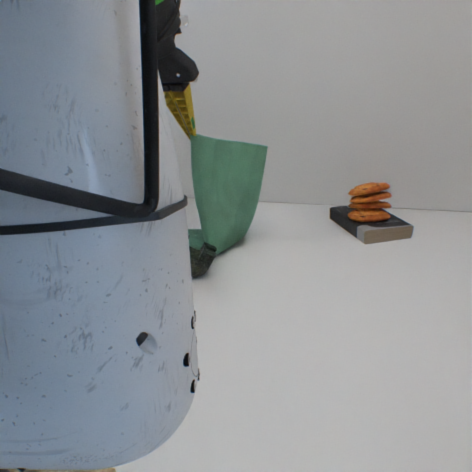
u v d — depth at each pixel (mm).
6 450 193
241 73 1047
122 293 185
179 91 737
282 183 1124
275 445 413
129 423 200
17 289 171
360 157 1035
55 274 172
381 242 860
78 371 183
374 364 516
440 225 931
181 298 218
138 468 395
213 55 1052
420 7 872
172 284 208
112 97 176
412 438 410
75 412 187
